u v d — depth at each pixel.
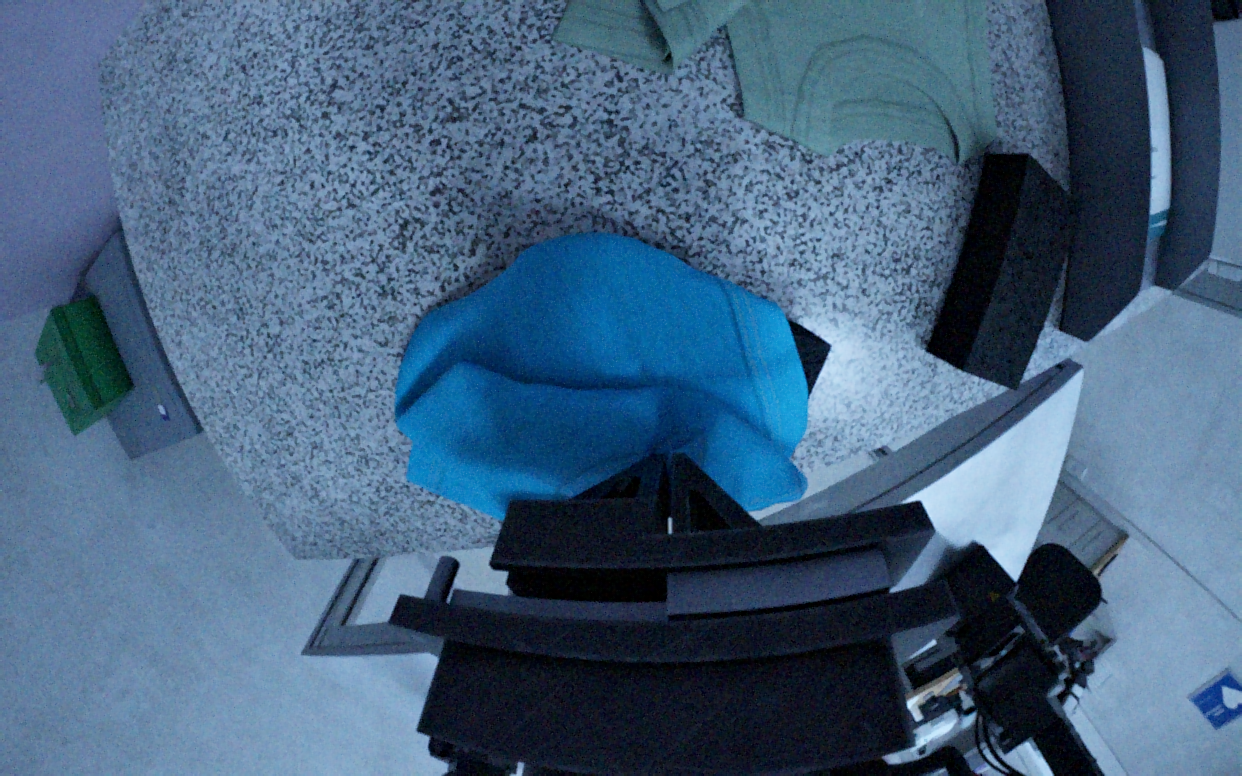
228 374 0.177
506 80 0.136
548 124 0.144
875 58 0.130
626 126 0.146
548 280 0.134
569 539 0.070
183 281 0.152
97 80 0.090
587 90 0.139
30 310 0.200
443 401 0.144
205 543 0.511
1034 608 0.626
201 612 0.431
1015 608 0.215
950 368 0.196
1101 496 0.930
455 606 0.060
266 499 0.215
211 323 0.164
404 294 0.168
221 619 0.470
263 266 0.156
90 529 0.262
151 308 0.155
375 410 0.190
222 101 0.118
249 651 0.498
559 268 0.133
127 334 0.280
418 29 0.122
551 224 0.160
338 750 0.556
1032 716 0.130
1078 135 0.127
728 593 0.057
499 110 0.140
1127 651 0.573
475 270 0.166
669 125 0.146
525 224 0.159
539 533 0.073
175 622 0.362
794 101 0.140
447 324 0.156
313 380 0.181
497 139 0.145
